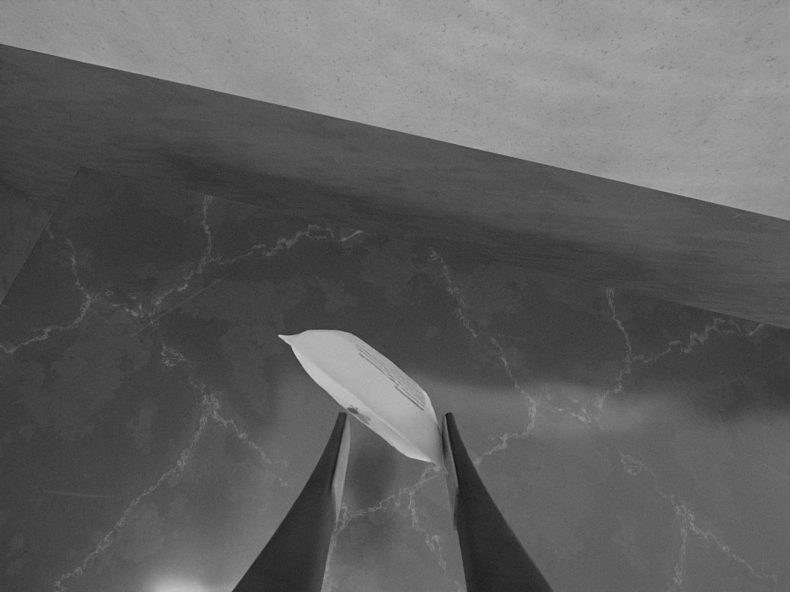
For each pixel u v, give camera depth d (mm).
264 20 584
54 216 682
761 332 697
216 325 641
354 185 924
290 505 566
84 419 584
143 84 761
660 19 471
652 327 687
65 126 952
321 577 112
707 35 475
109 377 605
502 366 649
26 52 747
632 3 462
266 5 562
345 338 183
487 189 833
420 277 689
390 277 686
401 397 168
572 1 474
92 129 940
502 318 675
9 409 582
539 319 678
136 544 539
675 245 871
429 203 926
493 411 625
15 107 923
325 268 683
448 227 1005
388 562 551
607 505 592
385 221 1045
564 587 555
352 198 977
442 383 634
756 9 440
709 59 500
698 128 594
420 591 543
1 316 624
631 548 576
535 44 531
